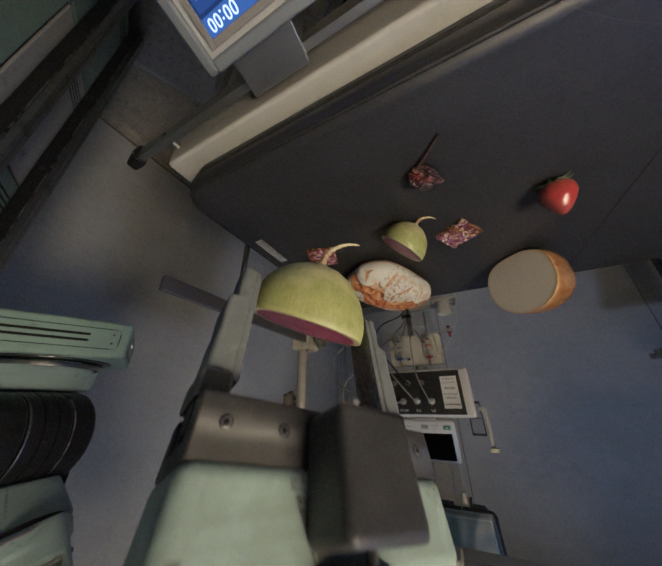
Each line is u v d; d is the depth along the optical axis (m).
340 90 0.284
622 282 1.907
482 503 1.796
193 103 1.043
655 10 0.196
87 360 0.345
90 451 0.822
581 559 1.514
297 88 0.292
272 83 0.297
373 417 0.086
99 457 0.839
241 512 0.066
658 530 1.432
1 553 0.235
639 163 0.322
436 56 0.230
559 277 0.437
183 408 0.096
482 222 0.426
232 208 0.393
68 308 0.840
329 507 0.068
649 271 1.862
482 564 0.407
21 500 0.277
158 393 1.041
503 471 1.810
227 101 0.322
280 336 1.878
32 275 0.780
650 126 0.278
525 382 1.941
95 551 0.788
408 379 0.970
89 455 0.818
